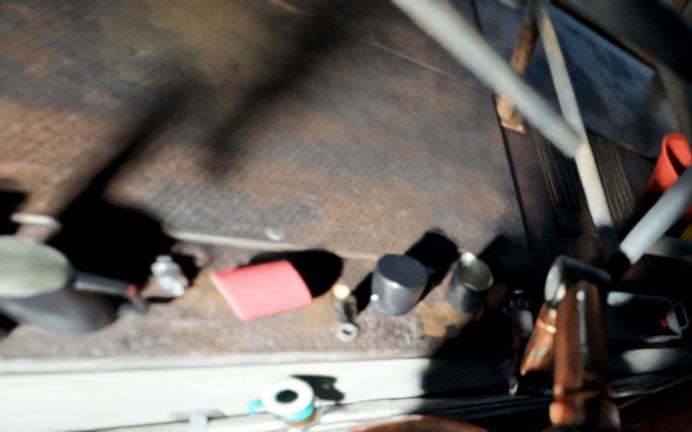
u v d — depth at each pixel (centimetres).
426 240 84.3
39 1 58.2
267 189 68.6
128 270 55.7
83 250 53.7
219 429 75.0
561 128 34.8
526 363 72.6
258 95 72.9
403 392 96.1
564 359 47.4
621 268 73.0
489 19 123.3
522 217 106.0
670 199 58.5
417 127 92.6
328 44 85.5
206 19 71.8
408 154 88.6
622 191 138.1
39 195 51.7
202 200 62.4
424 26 105.0
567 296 52.9
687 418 227.3
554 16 148.4
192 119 65.2
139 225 56.8
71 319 48.0
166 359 55.2
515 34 129.2
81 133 56.3
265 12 79.1
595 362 46.8
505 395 114.2
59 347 49.6
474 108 106.3
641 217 142.1
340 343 69.1
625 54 179.2
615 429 44.5
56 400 55.4
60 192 53.0
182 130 63.8
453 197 92.3
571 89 83.1
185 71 66.9
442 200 90.1
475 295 79.5
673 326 124.1
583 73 147.5
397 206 82.7
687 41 39.1
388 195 82.3
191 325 57.9
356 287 73.9
